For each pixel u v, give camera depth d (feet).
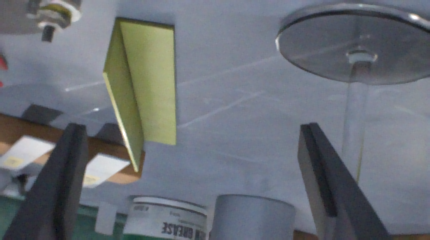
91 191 2.495
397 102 1.022
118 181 1.717
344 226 0.360
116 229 3.030
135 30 0.895
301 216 2.255
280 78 1.006
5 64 1.132
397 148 1.269
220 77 1.045
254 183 1.823
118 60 0.936
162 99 1.181
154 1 0.815
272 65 0.960
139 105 1.241
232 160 1.593
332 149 0.427
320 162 0.424
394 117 1.094
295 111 1.150
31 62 1.119
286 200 2.001
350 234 0.347
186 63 1.008
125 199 2.545
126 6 0.842
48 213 0.355
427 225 2.064
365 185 1.631
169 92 1.136
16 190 2.191
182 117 1.300
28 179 2.281
